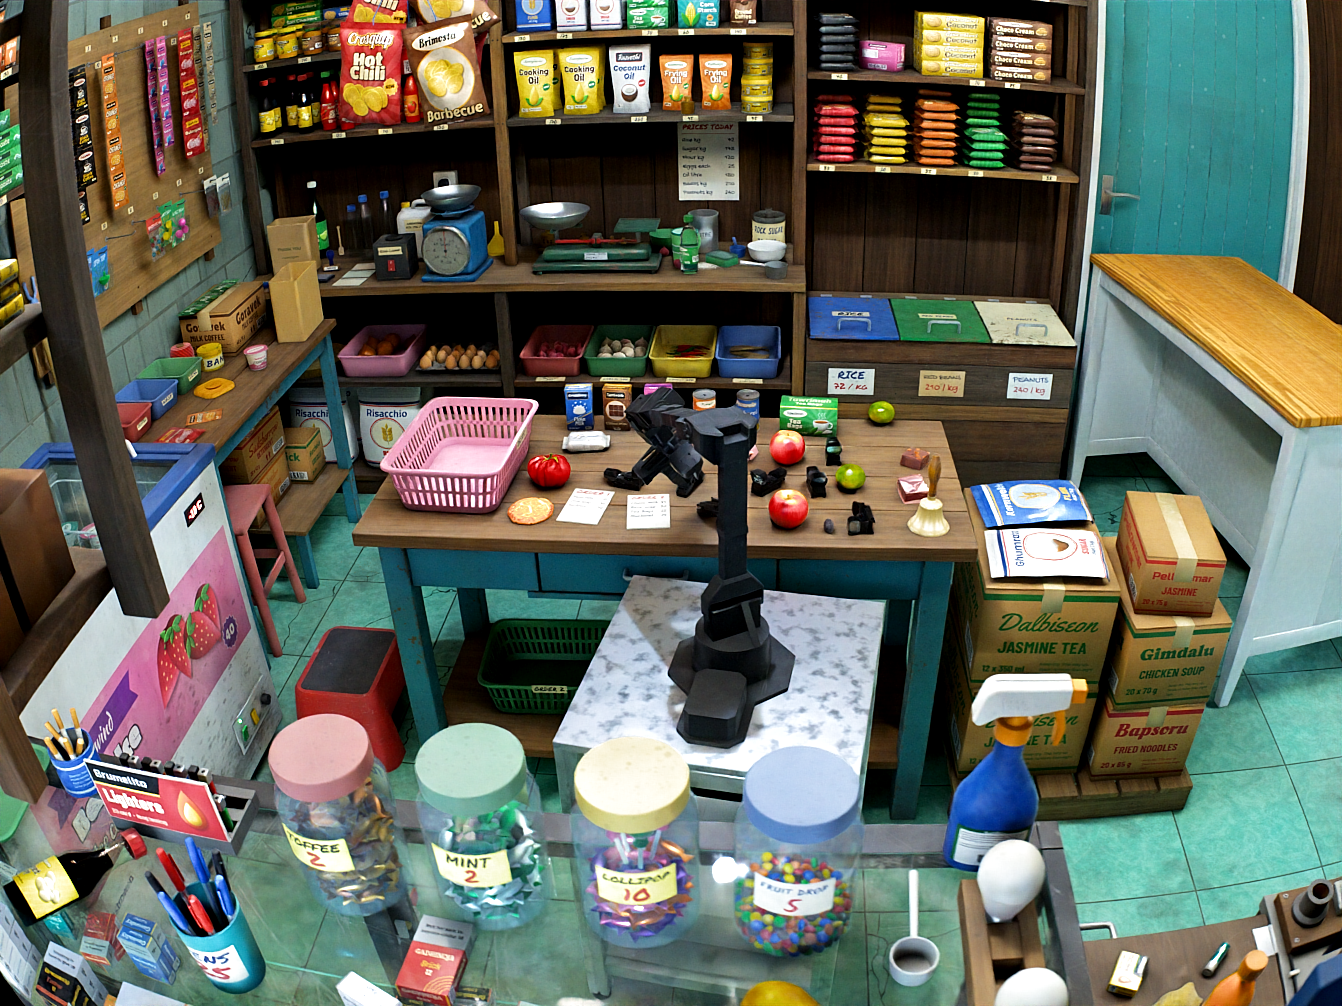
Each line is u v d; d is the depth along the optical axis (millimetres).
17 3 1930
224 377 2976
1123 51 3338
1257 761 2459
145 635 2006
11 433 2287
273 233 3539
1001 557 2197
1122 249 3694
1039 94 3386
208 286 3355
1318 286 3576
